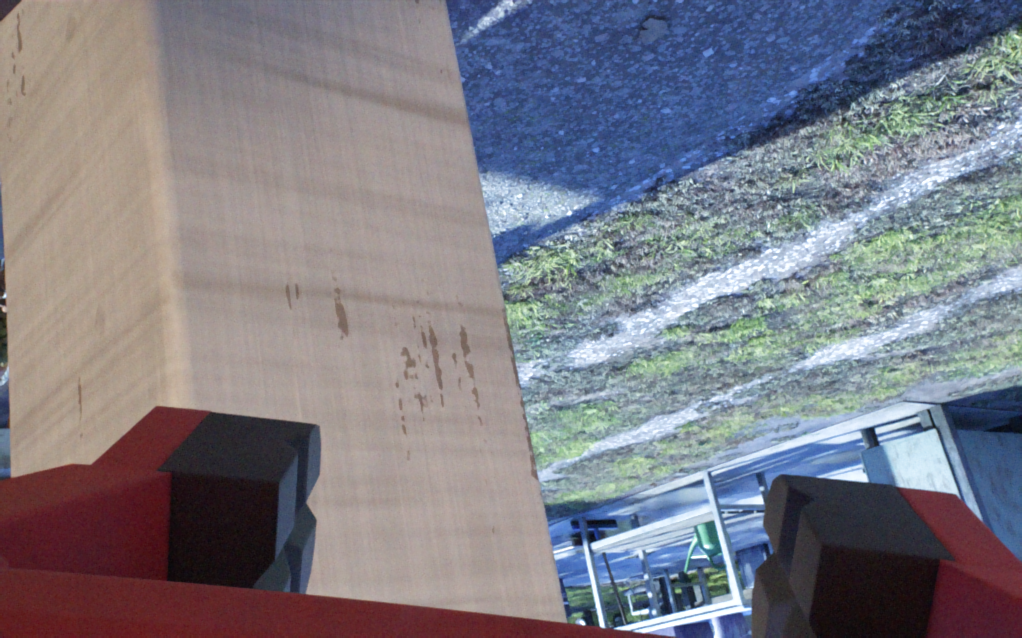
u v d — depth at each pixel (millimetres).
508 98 2395
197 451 90
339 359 234
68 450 244
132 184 231
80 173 254
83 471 84
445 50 295
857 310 4285
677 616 7117
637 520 8171
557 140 2609
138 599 50
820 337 4557
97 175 246
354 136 262
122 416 224
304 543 100
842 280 3941
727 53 2390
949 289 4225
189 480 86
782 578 99
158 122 229
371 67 274
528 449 259
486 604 234
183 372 210
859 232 3531
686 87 2490
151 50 235
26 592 50
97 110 249
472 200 279
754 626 103
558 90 2402
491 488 247
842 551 84
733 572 6812
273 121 247
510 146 2595
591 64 2330
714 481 7406
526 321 3677
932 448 6226
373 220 255
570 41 2237
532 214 2968
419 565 227
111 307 234
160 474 85
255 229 233
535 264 3272
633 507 7856
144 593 51
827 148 2885
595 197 2939
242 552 87
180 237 221
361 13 279
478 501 243
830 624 86
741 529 9972
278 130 247
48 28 278
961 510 93
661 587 12771
